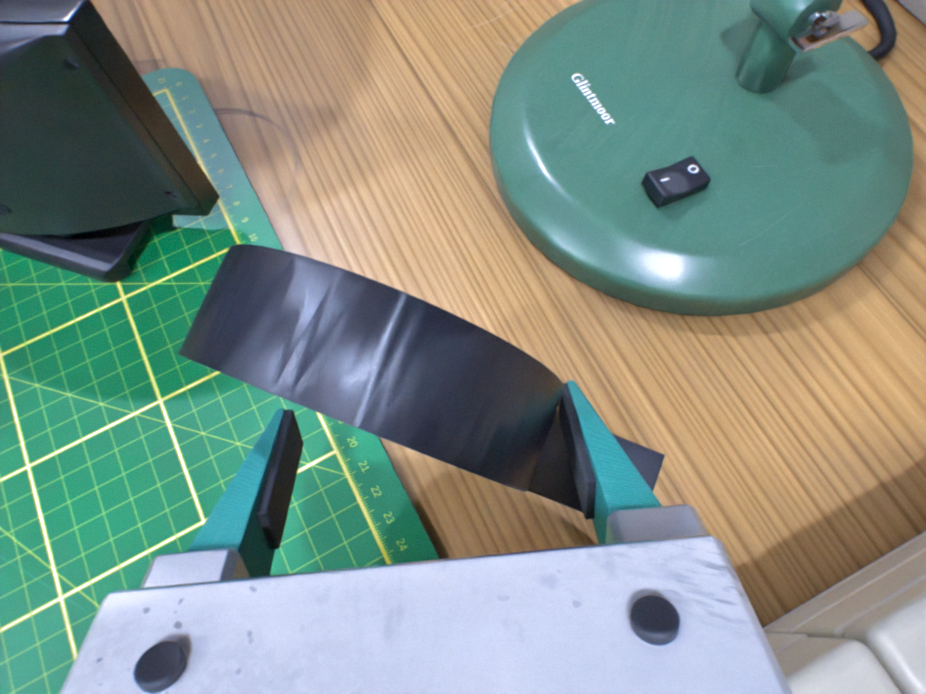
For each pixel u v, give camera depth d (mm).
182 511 219
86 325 252
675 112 253
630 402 230
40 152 204
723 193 237
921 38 292
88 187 221
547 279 252
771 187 237
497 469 122
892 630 138
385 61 306
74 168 212
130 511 220
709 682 74
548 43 275
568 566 89
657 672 76
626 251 233
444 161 279
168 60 314
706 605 82
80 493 224
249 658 82
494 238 261
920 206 256
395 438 109
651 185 232
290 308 113
